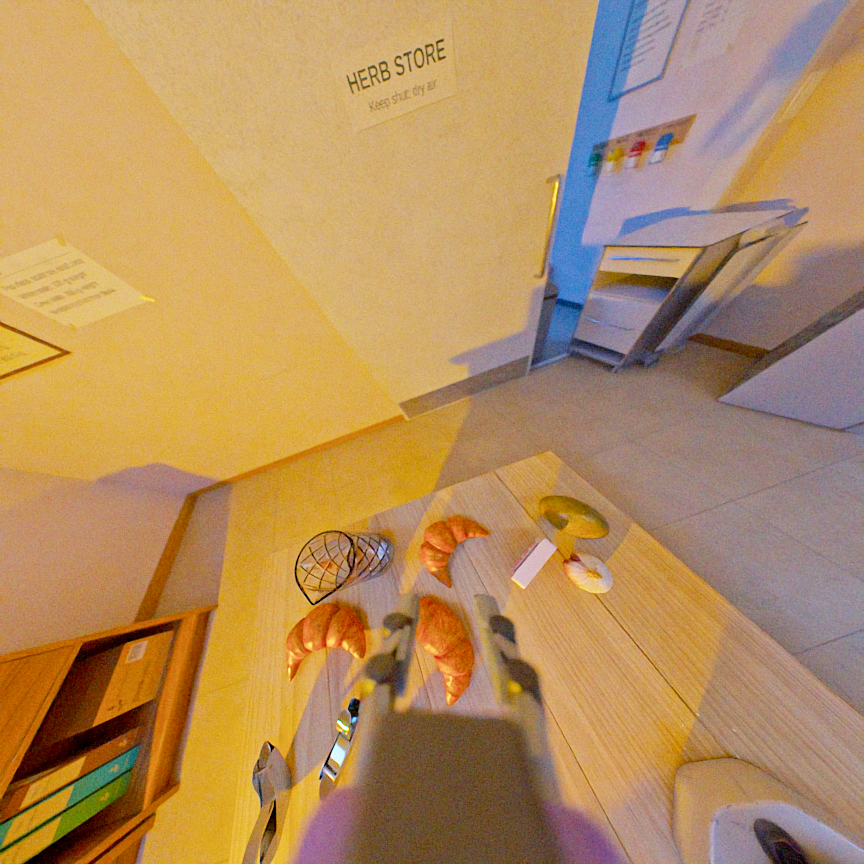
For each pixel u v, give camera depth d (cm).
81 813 68.1
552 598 31.9
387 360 121.3
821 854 16.3
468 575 36.2
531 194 79.9
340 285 85.3
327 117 54.8
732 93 97.2
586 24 55.0
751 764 20.9
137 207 59.6
